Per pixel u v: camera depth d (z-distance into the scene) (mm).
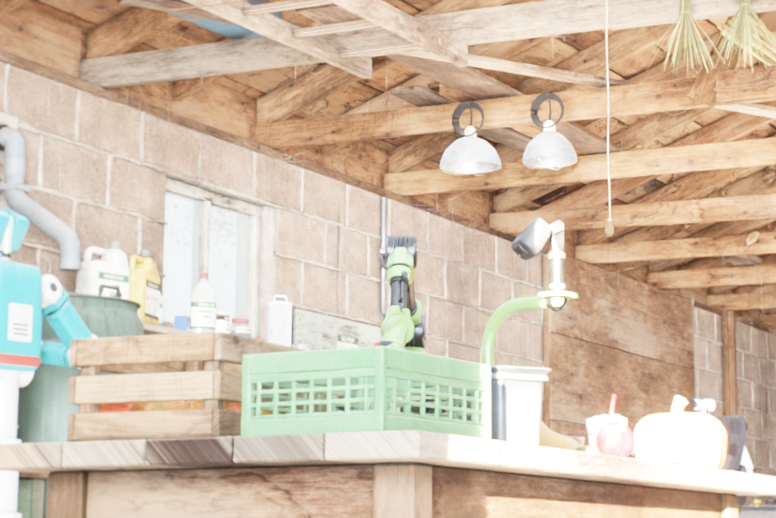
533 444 3415
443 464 3078
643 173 9007
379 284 9222
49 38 7249
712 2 6373
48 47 7239
